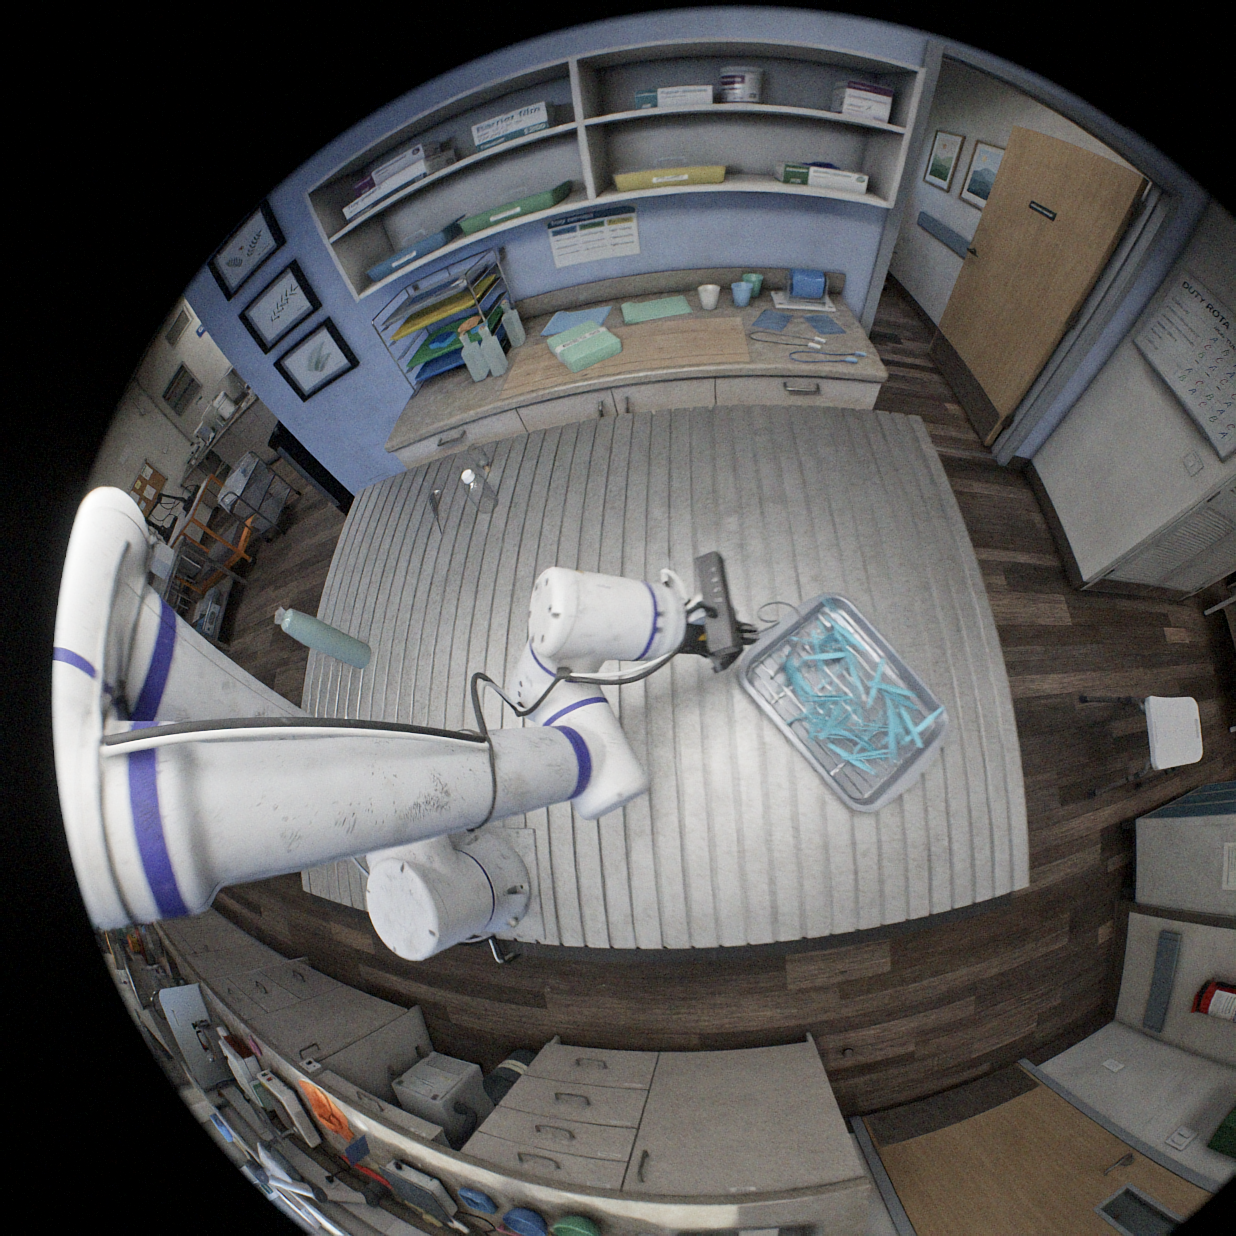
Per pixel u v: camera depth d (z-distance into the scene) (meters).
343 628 0.822
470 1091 1.021
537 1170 0.502
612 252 0.840
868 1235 0.498
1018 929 1.443
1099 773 1.608
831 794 0.771
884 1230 0.505
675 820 0.754
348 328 0.672
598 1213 0.420
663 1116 0.833
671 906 0.717
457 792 0.270
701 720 0.804
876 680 0.794
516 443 0.955
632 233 0.777
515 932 0.678
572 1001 1.347
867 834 0.755
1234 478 0.660
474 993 1.318
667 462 0.935
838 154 0.473
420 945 0.412
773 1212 0.447
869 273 0.972
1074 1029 1.286
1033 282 1.046
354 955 1.285
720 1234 0.505
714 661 0.588
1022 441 1.774
